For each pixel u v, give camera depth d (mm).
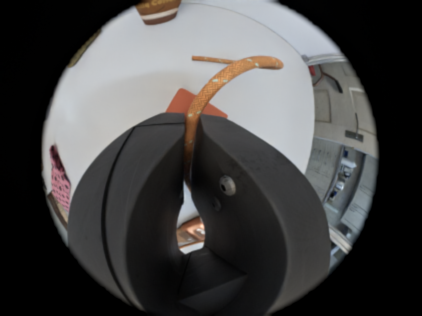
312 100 148
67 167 51
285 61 102
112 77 57
